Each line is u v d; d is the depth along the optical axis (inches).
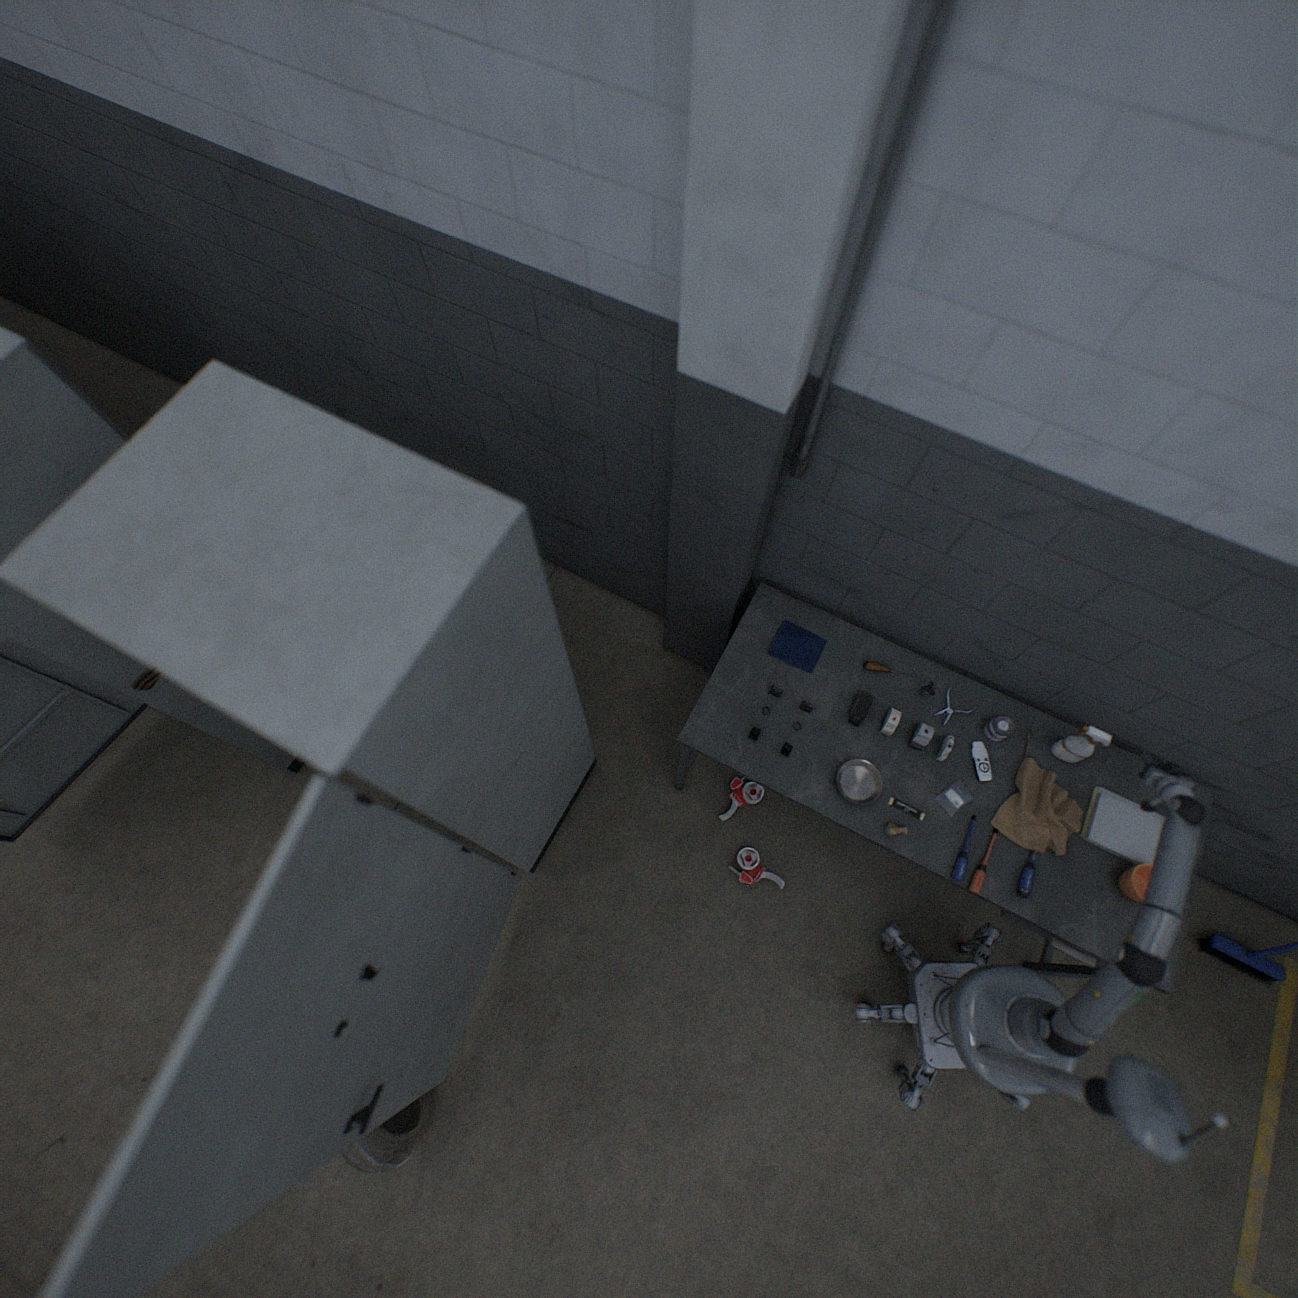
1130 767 95.21
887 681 100.43
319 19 64.55
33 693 110.11
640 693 135.15
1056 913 87.90
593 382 89.57
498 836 89.93
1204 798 93.48
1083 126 43.85
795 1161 105.20
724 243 56.36
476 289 85.42
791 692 99.87
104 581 51.27
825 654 102.14
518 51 57.70
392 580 51.16
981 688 99.90
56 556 52.13
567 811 125.09
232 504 53.89
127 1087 109.59
